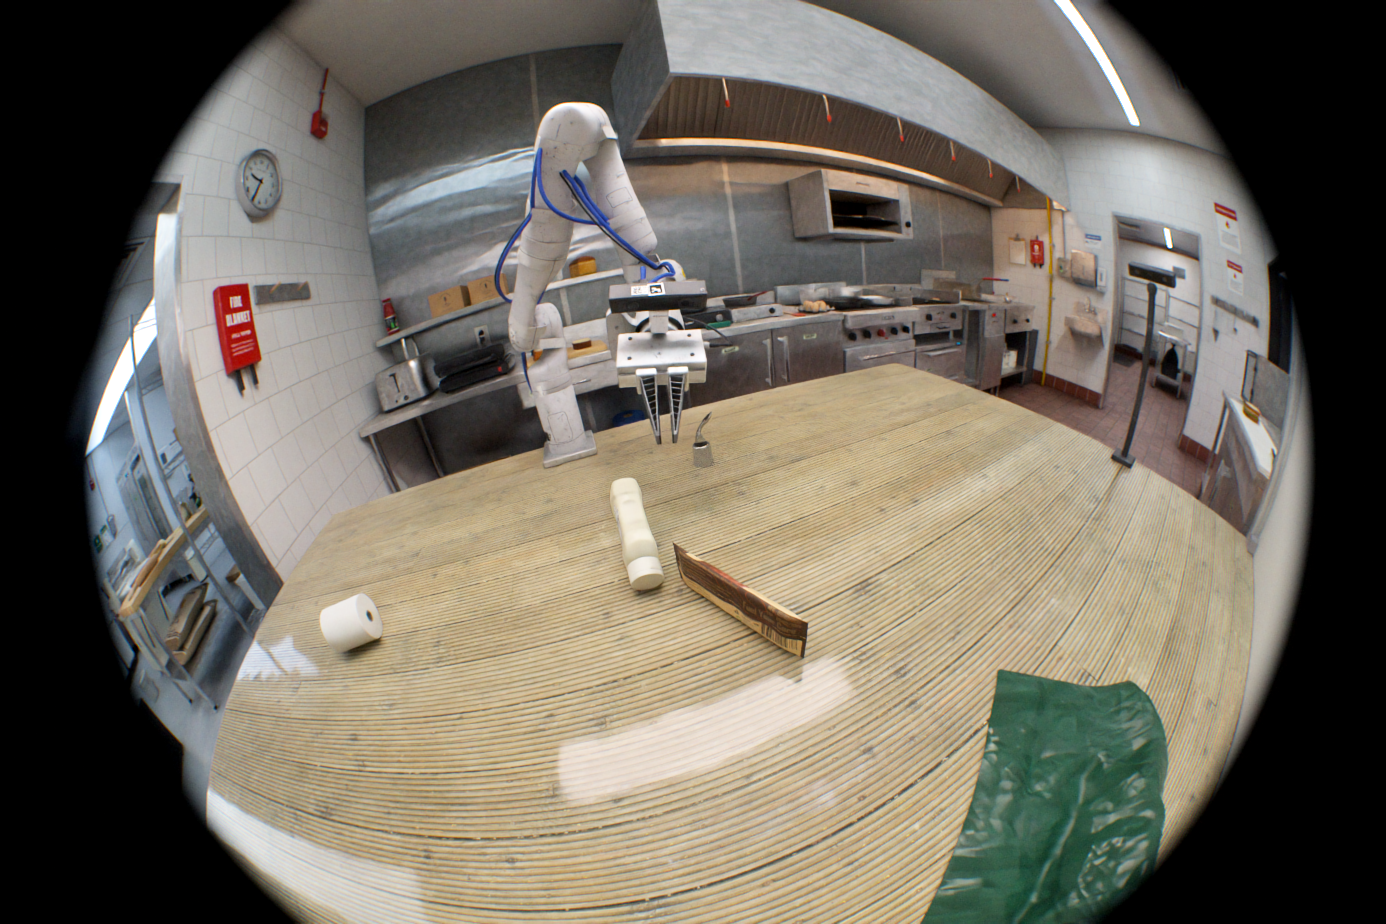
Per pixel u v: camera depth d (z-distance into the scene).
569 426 0.802
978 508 0.475
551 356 0.747
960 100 1.177
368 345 1.462
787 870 0.154
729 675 0.330
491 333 1.974
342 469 1.121
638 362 0.461
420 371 1.459
